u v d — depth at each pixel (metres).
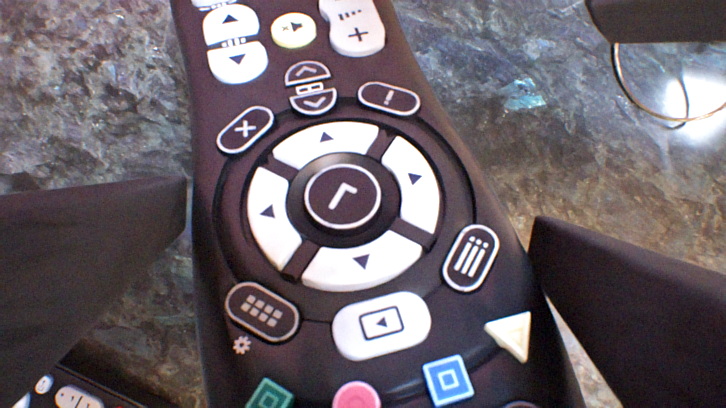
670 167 0.261
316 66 0.103
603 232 0.255
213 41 0.108
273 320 0.076
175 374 0.236
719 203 0.260
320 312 0.077
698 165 0.262
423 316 0.075
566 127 0.261
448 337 0.075
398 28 0.113
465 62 0.262
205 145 0.096
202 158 0.095
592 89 0.264
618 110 0.263
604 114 0.263
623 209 0.257
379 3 0.115
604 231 0.255
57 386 0.213
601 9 0.066
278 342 0.075
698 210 0.259
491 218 0.086
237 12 0.111
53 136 0.246
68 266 0.059
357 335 0.074
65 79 0.250
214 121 0.098
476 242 0.082
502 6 0.267
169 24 0.256
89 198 0.065
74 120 0.248
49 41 0.252
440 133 0.095
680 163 0.262
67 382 0.213
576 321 0.077
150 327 0.238
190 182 0.247
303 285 0.081
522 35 0.265
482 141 0.257
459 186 0.089
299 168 0.092
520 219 0.254
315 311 0.077
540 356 0.074
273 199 0.087
